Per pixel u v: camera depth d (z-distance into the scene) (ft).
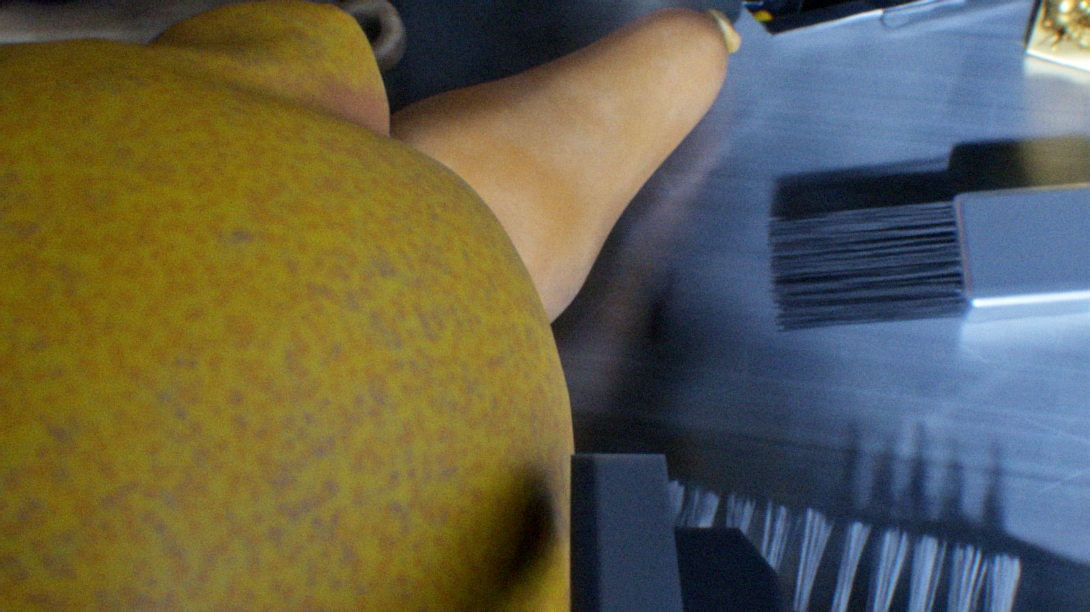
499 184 1.123
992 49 1.305
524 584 0.336
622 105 1.202
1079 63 1.272
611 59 1.225
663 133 1.234
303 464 0.294
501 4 1.399
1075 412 1.210
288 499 0.291
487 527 0.325
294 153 0.326
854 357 1.253
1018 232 1.203
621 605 0.283
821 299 1.271
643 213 1.319
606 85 1.205
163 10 1.337
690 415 1.263
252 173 0.316
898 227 1.258
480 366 0.332
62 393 0.282
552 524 0.350
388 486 0.305
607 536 0.303
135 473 0.281
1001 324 1.239
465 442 0.322
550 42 1.380
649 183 1.326
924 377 1.238
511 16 1.394
